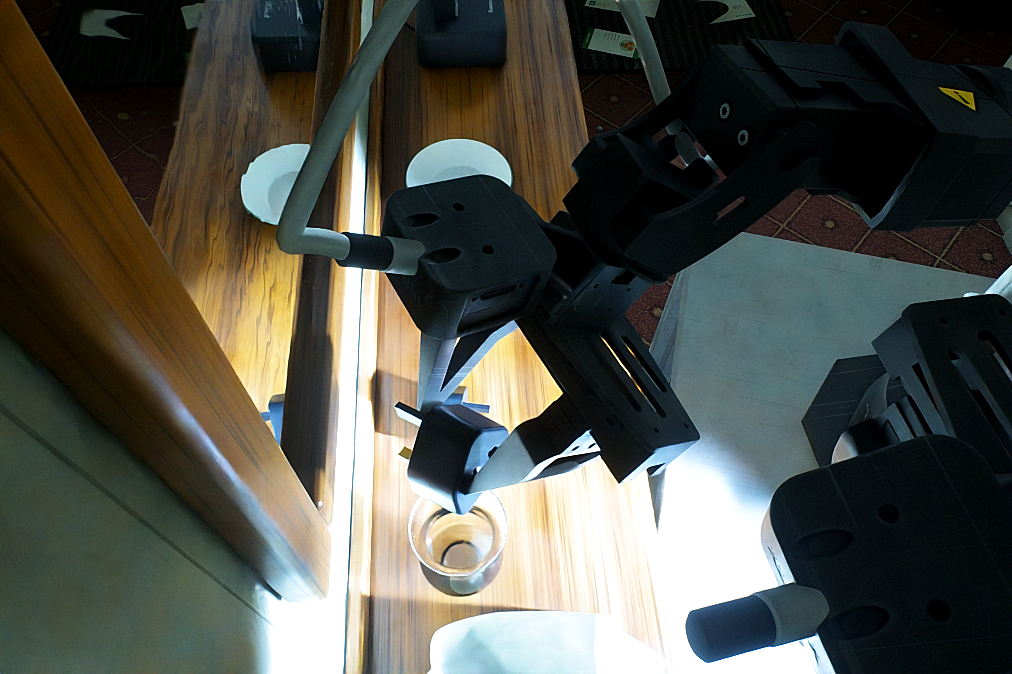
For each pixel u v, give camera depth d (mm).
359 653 519
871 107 262
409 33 915
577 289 283
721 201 266
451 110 845
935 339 229
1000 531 152
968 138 255
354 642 522
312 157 198
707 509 715
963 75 299
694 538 700
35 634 159
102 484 191
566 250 281
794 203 1921
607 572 578
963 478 158
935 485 158
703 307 837
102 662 187
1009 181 278
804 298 846
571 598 567
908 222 277
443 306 230
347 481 566
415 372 667
